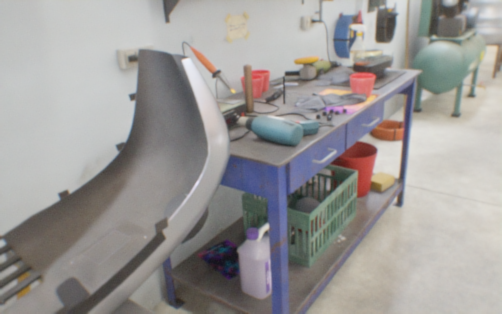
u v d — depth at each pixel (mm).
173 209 1041
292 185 1351
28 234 1106
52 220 1142
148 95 1239
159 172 1225
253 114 1724
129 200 1198
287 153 1314
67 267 1055
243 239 2072
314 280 1770
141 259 870
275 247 1393
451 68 3909
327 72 2434
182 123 1222
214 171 1004
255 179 1346
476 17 4357
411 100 2382
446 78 3956
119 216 1169
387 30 3620
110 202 1196
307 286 1737
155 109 1244
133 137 1230
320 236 2054
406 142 2525
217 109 1080
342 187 1995
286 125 1336
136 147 1241
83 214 1171
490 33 5451
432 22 4367
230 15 1966
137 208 1179
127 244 1060
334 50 2922
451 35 4090
